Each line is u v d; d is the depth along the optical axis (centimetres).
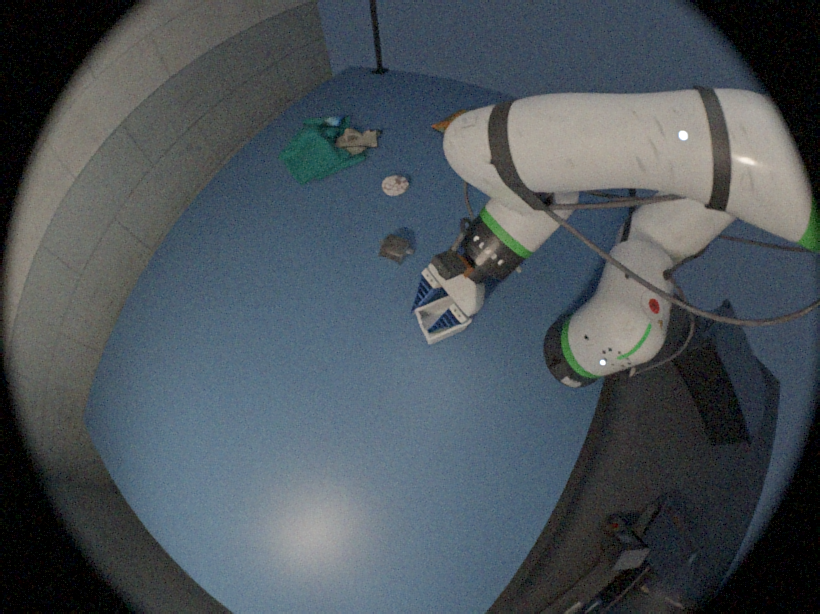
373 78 97.2
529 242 37.8
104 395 50.8
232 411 51.2
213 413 50.9
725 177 9.9
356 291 60.2
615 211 67.6
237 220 69.6
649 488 96.8
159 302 61.4
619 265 27.7
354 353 55.5
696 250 30.0
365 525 43.2
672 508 75.8
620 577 64.3
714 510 78.8
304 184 72.4
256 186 74.2
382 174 72.6
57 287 38.1
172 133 62.5
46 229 28.2
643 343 29.8
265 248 65.4
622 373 45.3
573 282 59.7
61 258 37.7
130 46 24.2
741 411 74.0
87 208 42.8
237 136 90.7
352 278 61.3
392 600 36.5
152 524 38.2
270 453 48.2
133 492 40.9
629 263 35.1
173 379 53.5
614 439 109.5
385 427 50.3
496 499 44.4
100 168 41.8
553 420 49.3
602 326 35.0
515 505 43.7
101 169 42.3
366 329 57.2
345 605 35.6
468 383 52.8
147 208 67.4
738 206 10.5
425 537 42.2
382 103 87.6
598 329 36.0
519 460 47.0
